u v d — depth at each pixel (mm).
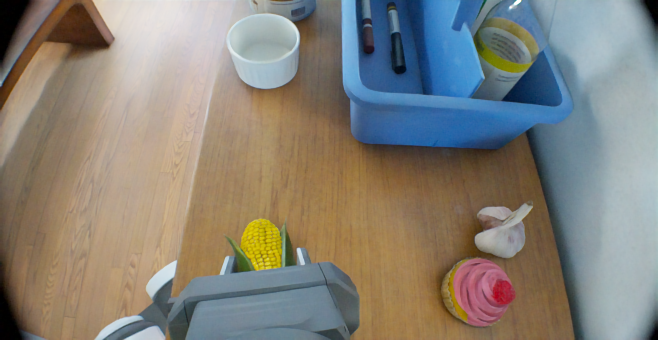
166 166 1315
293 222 327
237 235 316
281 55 414
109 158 1305
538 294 316
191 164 1329
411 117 314
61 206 1193
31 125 1335
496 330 297
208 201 328
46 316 1008
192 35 1647
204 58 1583
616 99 283
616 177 284
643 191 251
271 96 392
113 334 503
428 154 376
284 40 413
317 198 340
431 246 329
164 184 1280
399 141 366
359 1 482
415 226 337
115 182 1262
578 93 336
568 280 341
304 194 341
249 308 166
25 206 1172
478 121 320
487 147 379
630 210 265
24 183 1213
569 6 341
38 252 1103
